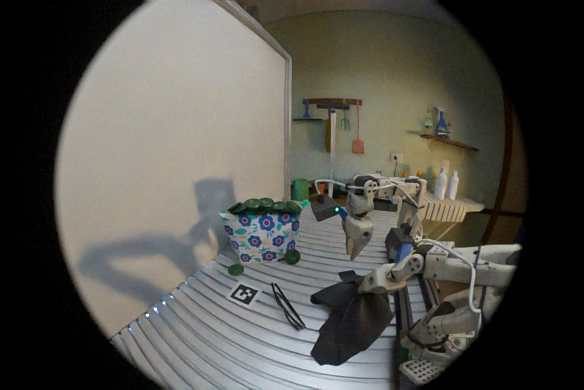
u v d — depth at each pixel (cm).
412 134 96.2
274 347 18.8
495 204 59.9
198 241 38.2
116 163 15.2
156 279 22.8
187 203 34.5
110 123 12.1
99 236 11.3
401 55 75.5
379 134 108.3
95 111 8.4
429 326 7.8
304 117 123.8
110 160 13.8
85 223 8.7
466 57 39.6
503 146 44.7
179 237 31.8
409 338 10.1
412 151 100.0
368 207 25.0
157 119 22.4
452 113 71.6
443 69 60.5
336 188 122.0
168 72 20.3
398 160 106.5
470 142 68.8
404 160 104.9
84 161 8.5
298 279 38.0
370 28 75.3
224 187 48.1
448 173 87.9
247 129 55.2
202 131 36.1
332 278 37.6
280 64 68.4
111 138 13.1
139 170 20.7
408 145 100.3
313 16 88.3
